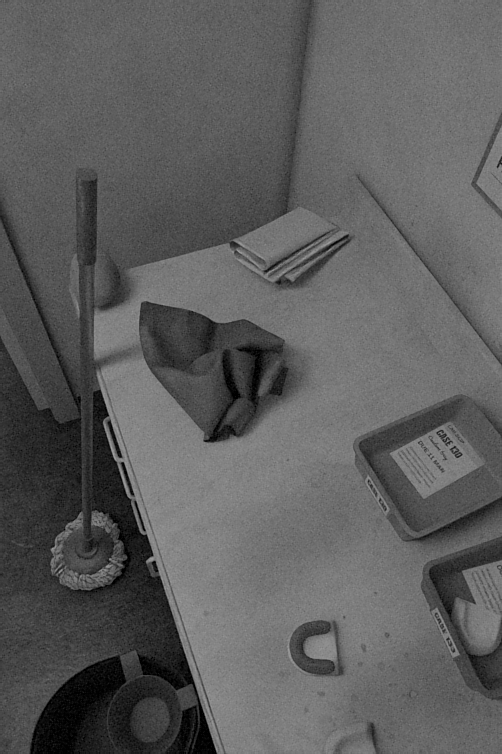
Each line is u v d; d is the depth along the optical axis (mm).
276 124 1379
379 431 924
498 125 807
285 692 773
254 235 1152
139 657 1378
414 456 966
